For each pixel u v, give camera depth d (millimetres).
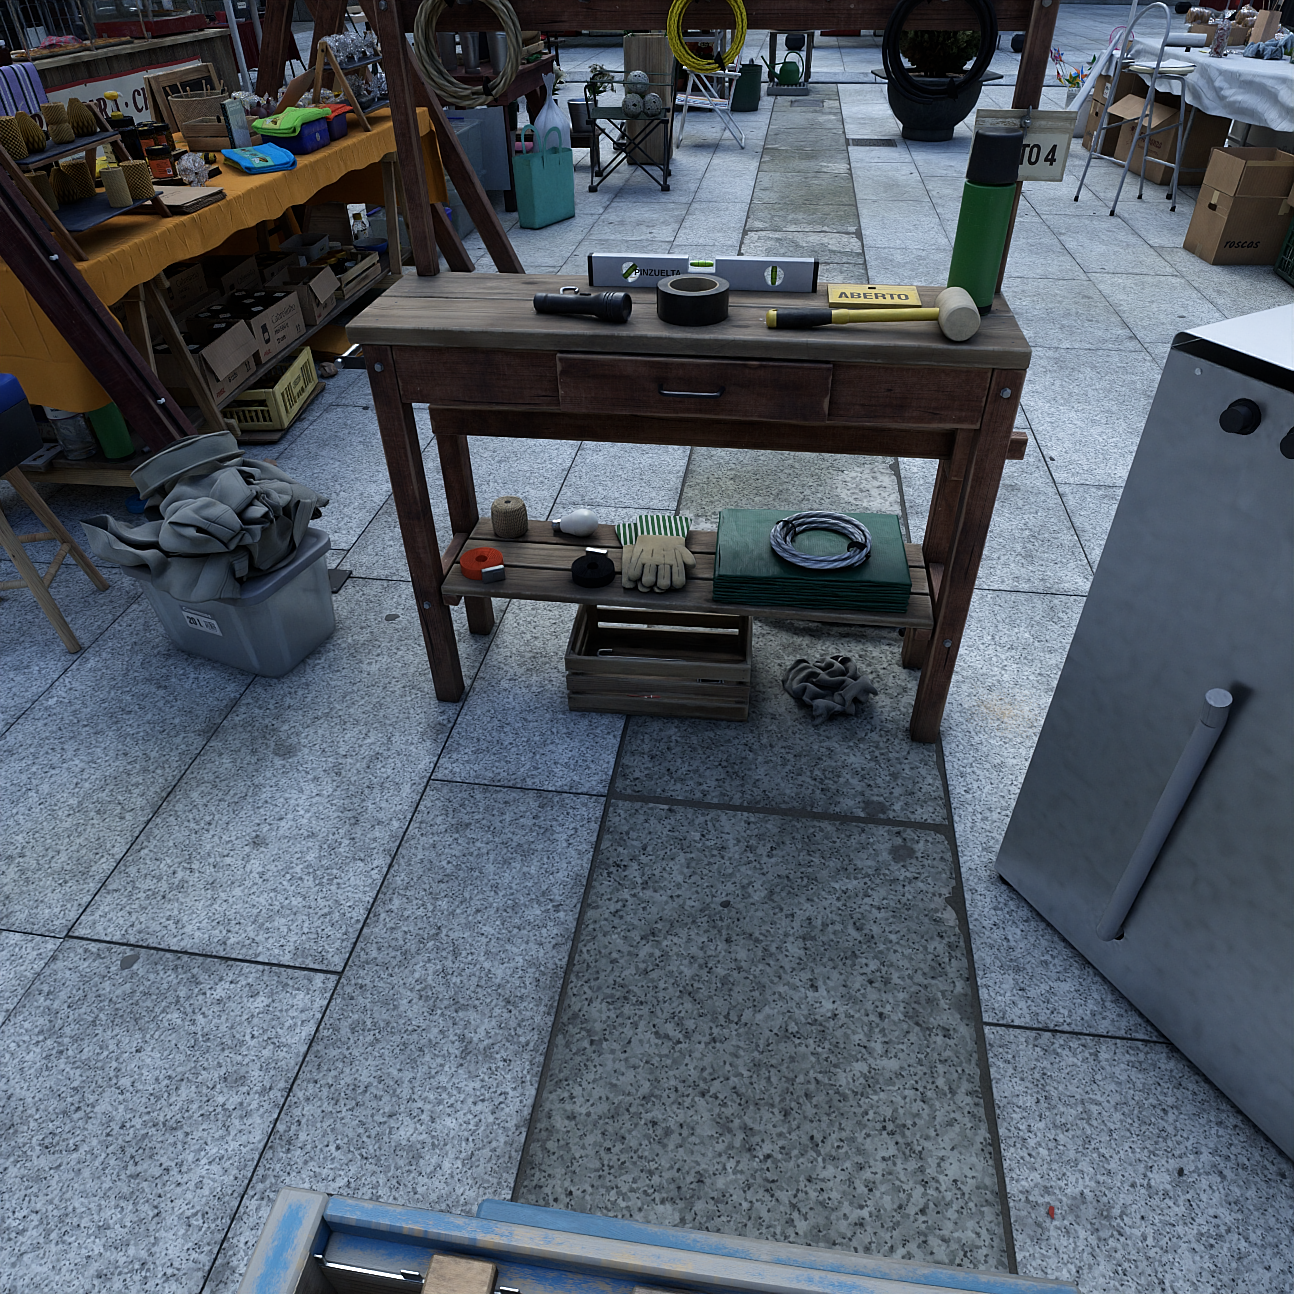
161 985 1447
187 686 2031
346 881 1606
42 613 2260
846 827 1687
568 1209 1185
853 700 1964
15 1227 1167
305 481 2785
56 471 2500
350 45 3386
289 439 3020
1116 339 3651
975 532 1545
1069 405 3148
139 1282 1119
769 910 1548
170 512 1796
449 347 1476
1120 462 2811
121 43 5435
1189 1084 1298
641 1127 1266
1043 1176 1206
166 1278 1122
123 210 2143
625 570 1796
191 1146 1250
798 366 1400
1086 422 3039
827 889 1579
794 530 1786
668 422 1722
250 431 3016
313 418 3148
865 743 1859
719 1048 1357
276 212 2739
